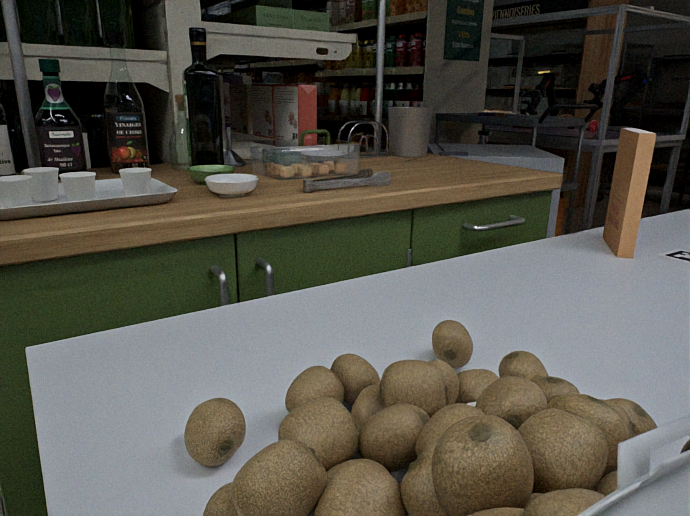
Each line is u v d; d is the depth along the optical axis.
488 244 1.123
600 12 2.953
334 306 0.682
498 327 0.628
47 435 0.421
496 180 1.062
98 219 0.698
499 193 1.068
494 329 0.622
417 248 1.009
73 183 0.731
